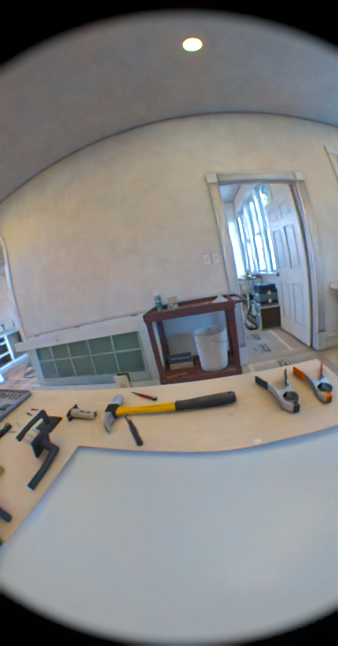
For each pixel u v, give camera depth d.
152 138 1.477
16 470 0.248
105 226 1.824
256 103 1.062
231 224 4.977
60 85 0.441
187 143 1.484
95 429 0.406
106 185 1.681
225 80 0.745
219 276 1.898
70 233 1.861
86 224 1.825
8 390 0.635
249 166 1.519
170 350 2.163
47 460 0.281
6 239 1.904
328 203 1.525
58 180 1.656
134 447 0.342
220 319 2.021
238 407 0.412
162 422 0.411
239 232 5.016
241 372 1.650
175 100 1.053
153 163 1.585
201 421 0.393
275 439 0.294
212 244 1.813
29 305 2.159
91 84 0.577
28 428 0.344
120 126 1.335
